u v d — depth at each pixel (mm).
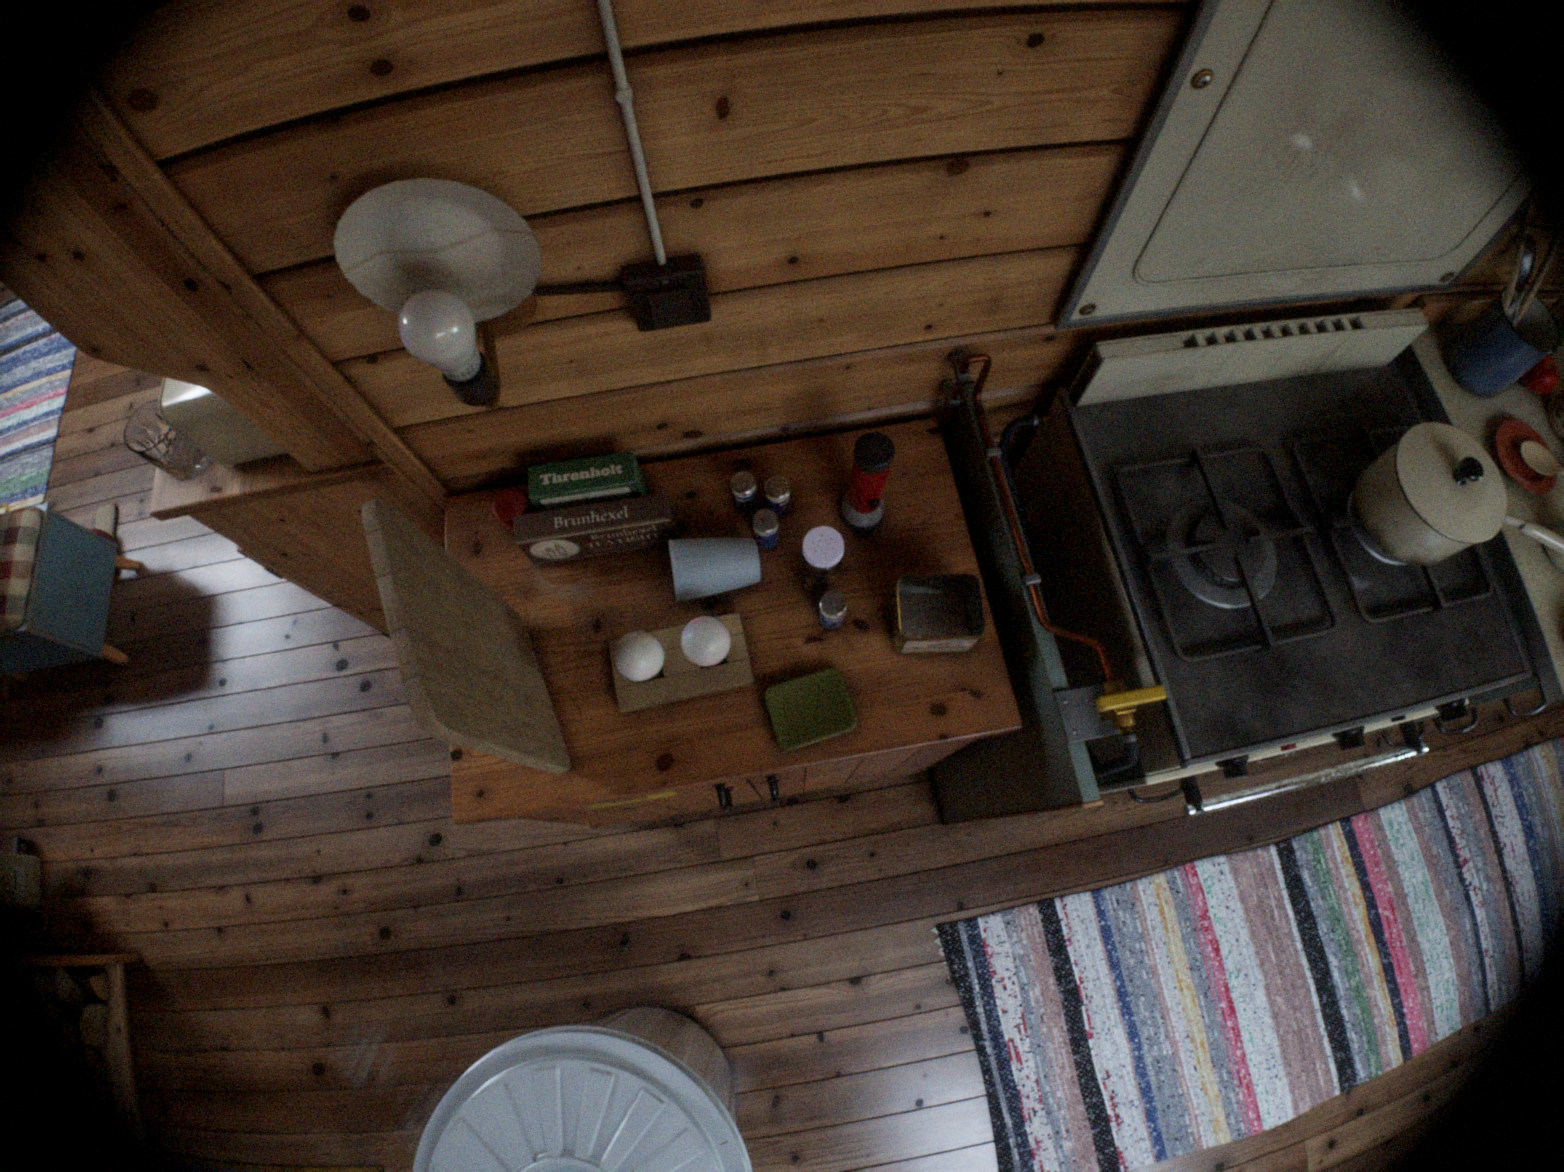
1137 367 926
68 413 2091
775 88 568
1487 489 799
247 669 1791
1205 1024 1464
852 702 928
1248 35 543
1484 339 906
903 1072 1464
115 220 561
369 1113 1447
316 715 1748
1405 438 832
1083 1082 1438
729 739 916
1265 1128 1382
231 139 522
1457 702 886
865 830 1632
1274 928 1523
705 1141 958
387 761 1707
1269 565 909
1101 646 850
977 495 1028
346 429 919
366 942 1570
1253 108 617
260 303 652
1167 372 948
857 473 882
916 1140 1418
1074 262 821
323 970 1549
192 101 468
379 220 570
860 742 911
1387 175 708
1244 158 675
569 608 979
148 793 1687
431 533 1224
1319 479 952
